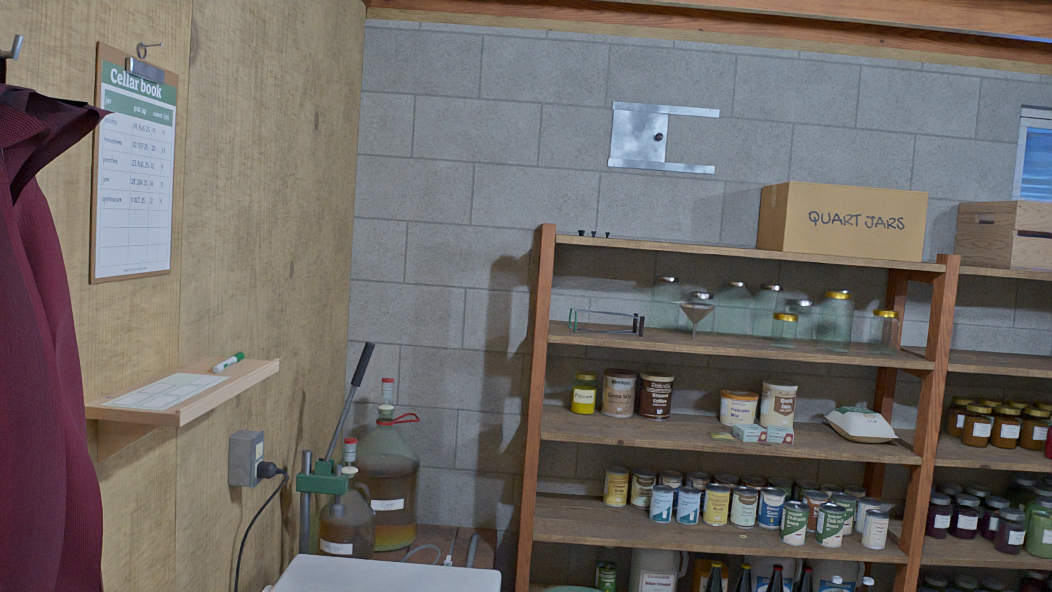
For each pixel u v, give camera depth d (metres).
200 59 1.280
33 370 0.702
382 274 2.494
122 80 1.032
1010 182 2.441
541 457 2.542
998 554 2.236
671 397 2.421
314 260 2.066
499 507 2.560
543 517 2.322
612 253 2.478
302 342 2.009
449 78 2.434
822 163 2.444
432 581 1.663
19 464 0.685
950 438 2.416
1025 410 2.343
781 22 2.460
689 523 2.341
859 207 2.132
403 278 2.494
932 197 2.449
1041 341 2.487
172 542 1.304
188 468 1.353
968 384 2.503
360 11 2.347
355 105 2.384
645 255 2.478
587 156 2.451
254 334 1.647
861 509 2.357
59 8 0.886
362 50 2.415
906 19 2.136
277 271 1.768
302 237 1.942
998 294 2.475
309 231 1.999
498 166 2.458
